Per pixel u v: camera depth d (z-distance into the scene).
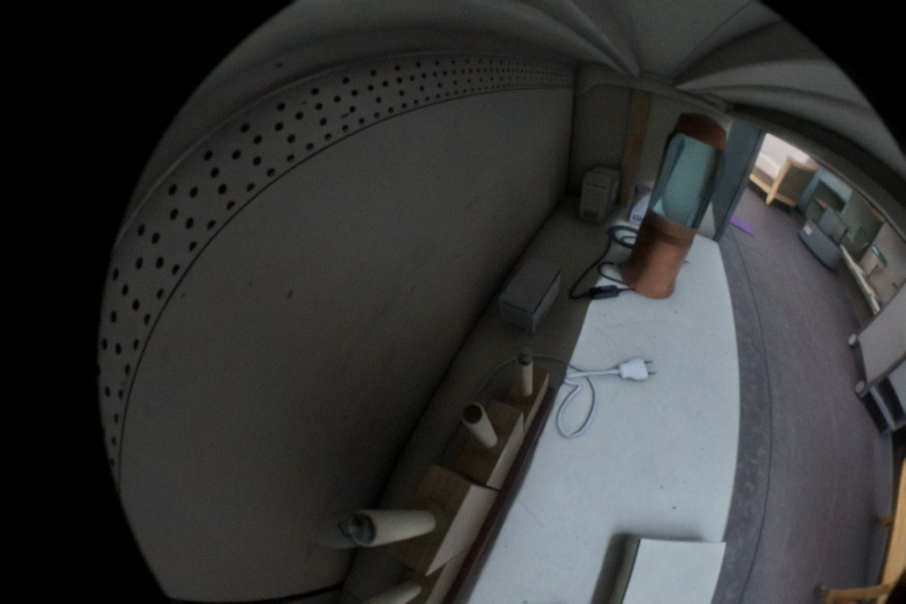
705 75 0.092
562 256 0.503
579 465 0.310
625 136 0.459
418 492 0.138
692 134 0.204
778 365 0.589
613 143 0.488
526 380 0.239
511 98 0.231
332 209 0.124
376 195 0.154
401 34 0.062
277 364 0.123
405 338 0.263
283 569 0.121
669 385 0.362
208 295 0.061
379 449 0.269
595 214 0.554
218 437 0.078
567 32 0.072
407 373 0.287
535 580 0.239
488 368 0.378
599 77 0.335
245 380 0.099
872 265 0.724
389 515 0.085
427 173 0.191
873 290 0.722
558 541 0.264
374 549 0.247
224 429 0.083
